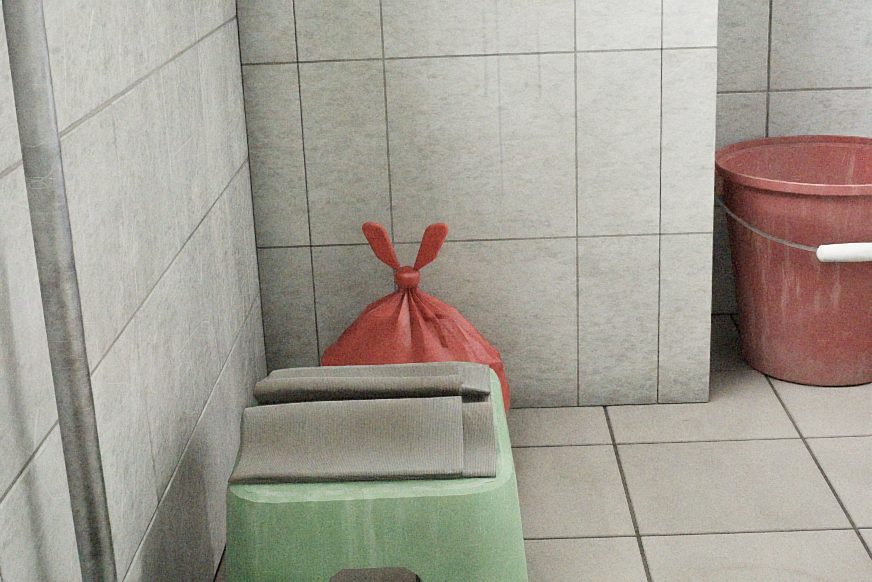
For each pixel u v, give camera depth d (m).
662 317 1.451
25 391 0.686
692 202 1.409
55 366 0.653
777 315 1.498
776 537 1.184
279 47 1.365
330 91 1.379
